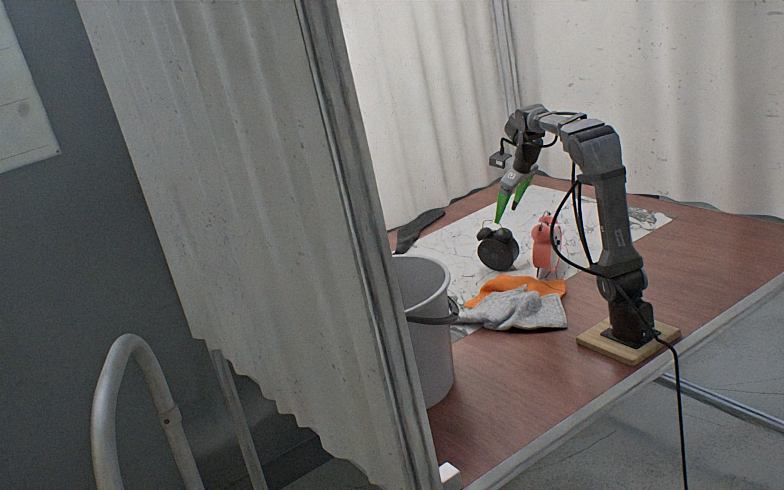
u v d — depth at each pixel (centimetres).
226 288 174.7
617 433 264.5
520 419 150.0
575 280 195.4
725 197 211.8
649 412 271.1
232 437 259.8
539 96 256.4
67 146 212.1
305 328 139.1
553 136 256.5
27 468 226.6
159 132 164.1
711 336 170.9
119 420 237.8
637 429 264.4
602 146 153.1
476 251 222.4
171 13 135.3
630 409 274.4
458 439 148.3
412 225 248.3
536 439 144.2
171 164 166.4
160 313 236.6
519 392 157.8
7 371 217.5
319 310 135.2
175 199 178.3
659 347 161.5
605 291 161.0
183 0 128.3
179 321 240.4
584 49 234.4
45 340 220.9
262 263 147.0
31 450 226.0
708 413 264.8
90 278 223.3
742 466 240.1
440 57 247.0
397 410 126.9
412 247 234.1
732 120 201.3
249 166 130.4
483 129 264.3
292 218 128.6
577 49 236.3
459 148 260.0
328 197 113.2
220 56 122.5
